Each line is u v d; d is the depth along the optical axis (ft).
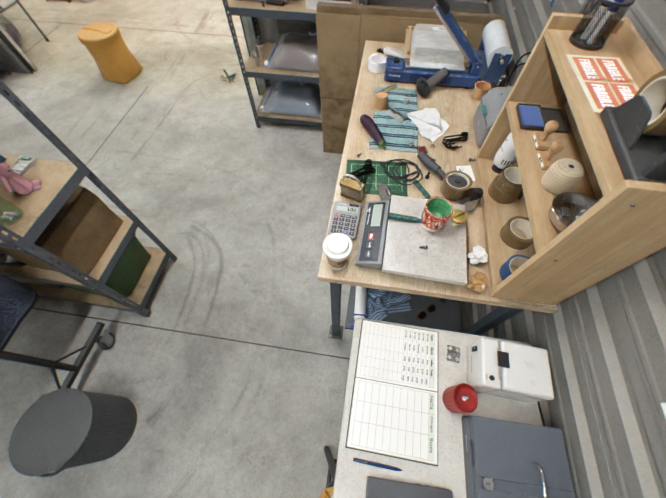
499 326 4.212
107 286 4.844
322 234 6.916
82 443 3.948
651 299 2.139
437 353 3.225
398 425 2.891
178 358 5.558
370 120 4.144
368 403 2.985
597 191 2.563
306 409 5.139
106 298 5.729
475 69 4.513
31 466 3.825
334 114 7.130
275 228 7.000
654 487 1.986
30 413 4.120
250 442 4.903
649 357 2.077
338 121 7.286
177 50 10.879
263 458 4.795
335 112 7.078
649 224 1.813
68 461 3.922
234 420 5.059
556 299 2.861
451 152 4.058
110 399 4.693
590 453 2.501
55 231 4.085
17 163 4.132
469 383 3.018
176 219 7.132
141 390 5.290
